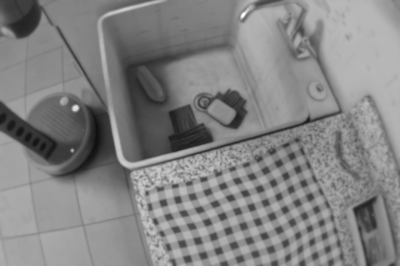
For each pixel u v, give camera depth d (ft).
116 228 4.741
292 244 1.910
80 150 4.459
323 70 2.585
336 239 1.907
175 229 1.956
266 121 3.341
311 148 2.149
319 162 2.112
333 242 1.900
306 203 2.008
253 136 2.322
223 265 1.870
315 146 2.154
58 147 4.466
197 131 3.332
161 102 3.549
